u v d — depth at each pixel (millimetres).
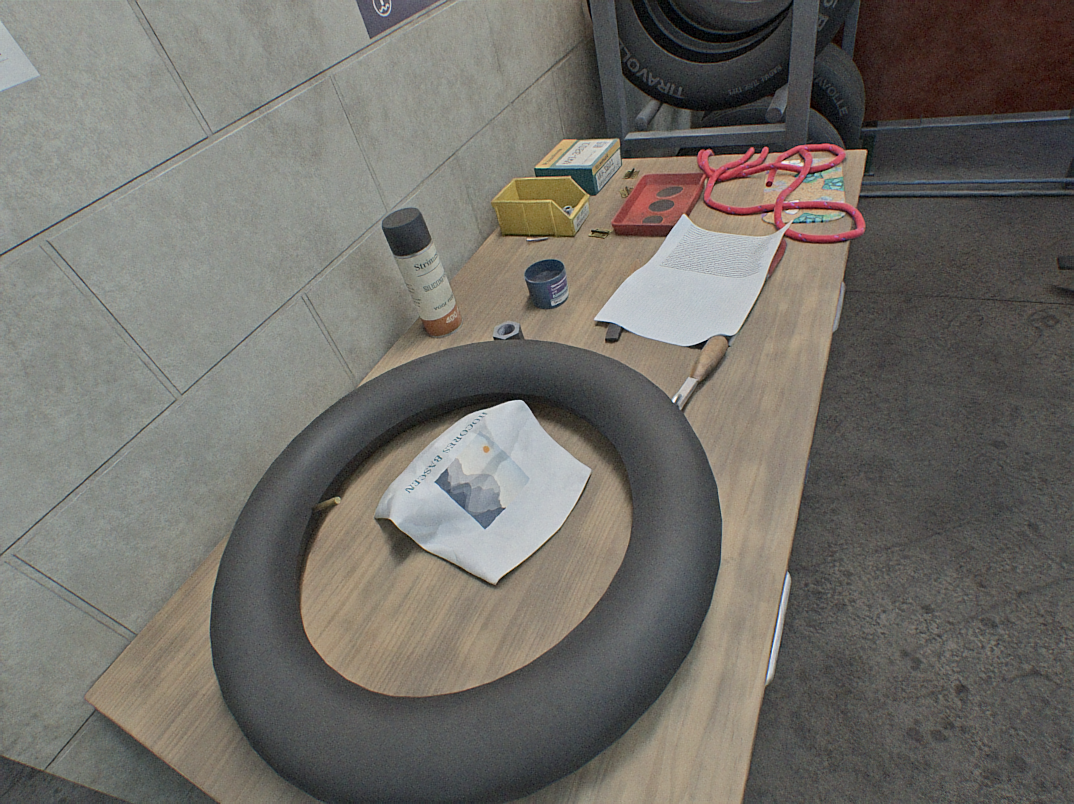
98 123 578
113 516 646
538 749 428
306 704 483
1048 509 1428
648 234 1046
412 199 993
